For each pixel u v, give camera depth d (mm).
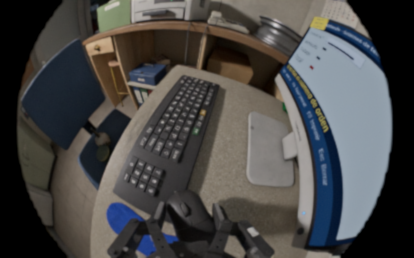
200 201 127
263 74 837
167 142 213
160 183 172
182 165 198
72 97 244
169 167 191
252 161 230
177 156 201
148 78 651
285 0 241
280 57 322
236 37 321
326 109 112
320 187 85
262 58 721
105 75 747
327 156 93
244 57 632
